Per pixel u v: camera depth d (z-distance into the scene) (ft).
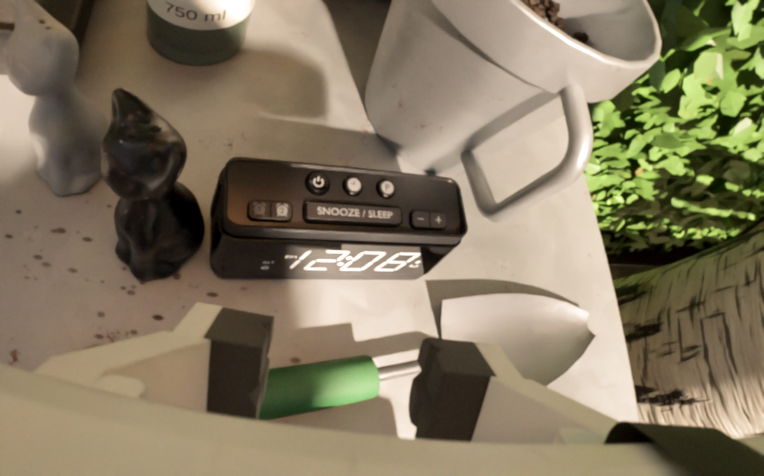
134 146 0.503
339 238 0.746
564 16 1.004
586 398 1.043
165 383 0.199
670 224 4.647
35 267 0.700
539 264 1.141
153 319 0.755
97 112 0.717
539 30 0.626
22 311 0.665
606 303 1.186
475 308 0.978
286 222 0.722
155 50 0.953
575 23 0.989
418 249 0.821
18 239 0.702
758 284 1.308
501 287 1.068
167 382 0.201
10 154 0.745
